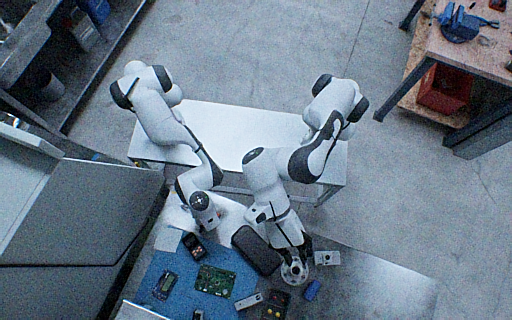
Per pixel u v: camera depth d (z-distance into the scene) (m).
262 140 1.761
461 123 2.458
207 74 2.662
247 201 2.345
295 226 0.866
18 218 0.663
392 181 2.476
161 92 1.111
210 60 2.708
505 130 2.090
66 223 0.822
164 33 2.765
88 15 2.399
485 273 2.299
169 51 2.709
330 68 2.769
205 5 2.894
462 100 2.342
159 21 2.802
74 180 0.789
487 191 2.507
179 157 1.697
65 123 2.437
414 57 2.628
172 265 1.345
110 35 2.463
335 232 2.318
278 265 1.348
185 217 1.414
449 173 2.533
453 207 2.444
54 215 0.761
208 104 1.808
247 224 1.424
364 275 1.389
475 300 2.233
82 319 1.126
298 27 2.887
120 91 1.047
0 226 0.655
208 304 1.306
